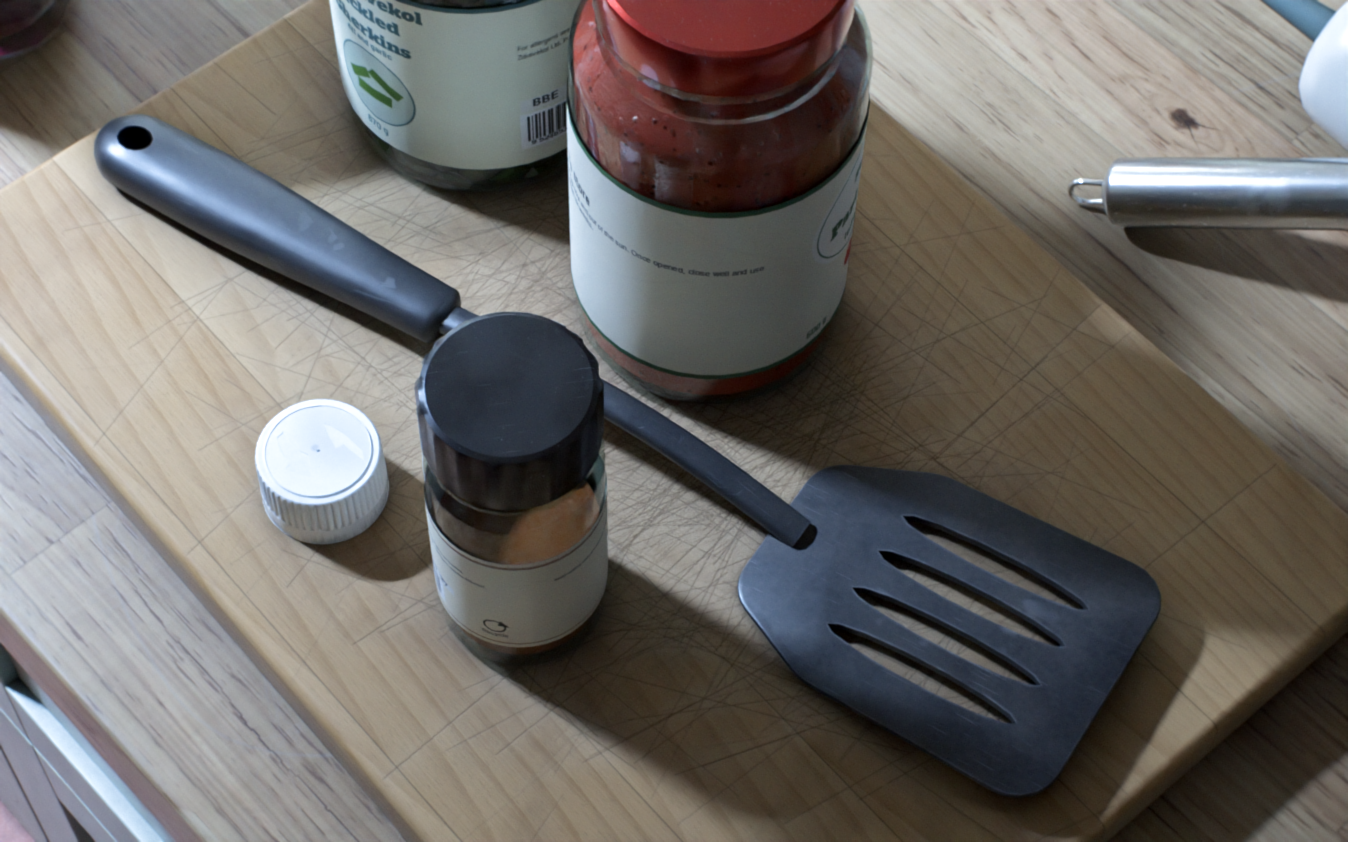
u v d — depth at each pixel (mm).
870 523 679
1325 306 747
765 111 606
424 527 682
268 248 711
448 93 695
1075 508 687
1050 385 708
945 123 781
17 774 1311
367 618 667
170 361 708
